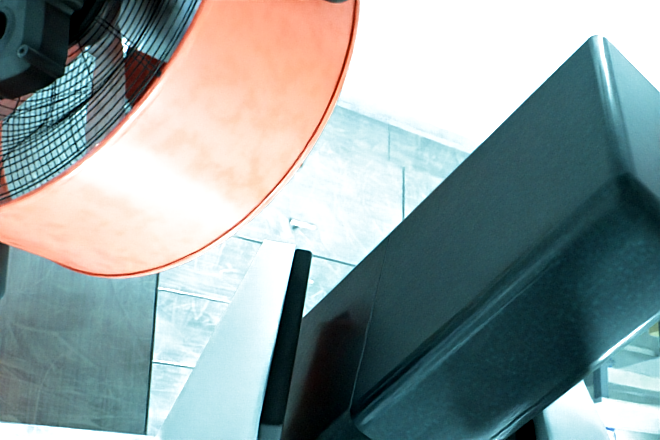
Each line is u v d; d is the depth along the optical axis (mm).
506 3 1929
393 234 112
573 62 99
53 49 1083
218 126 1073
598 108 85
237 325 91
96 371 1693
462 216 96
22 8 1072
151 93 989
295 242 2028
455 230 95
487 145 105
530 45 2074
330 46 1162
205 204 1143
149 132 1021
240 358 86
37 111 1723
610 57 95
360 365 93
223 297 1888
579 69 96
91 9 1138
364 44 2050
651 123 90
